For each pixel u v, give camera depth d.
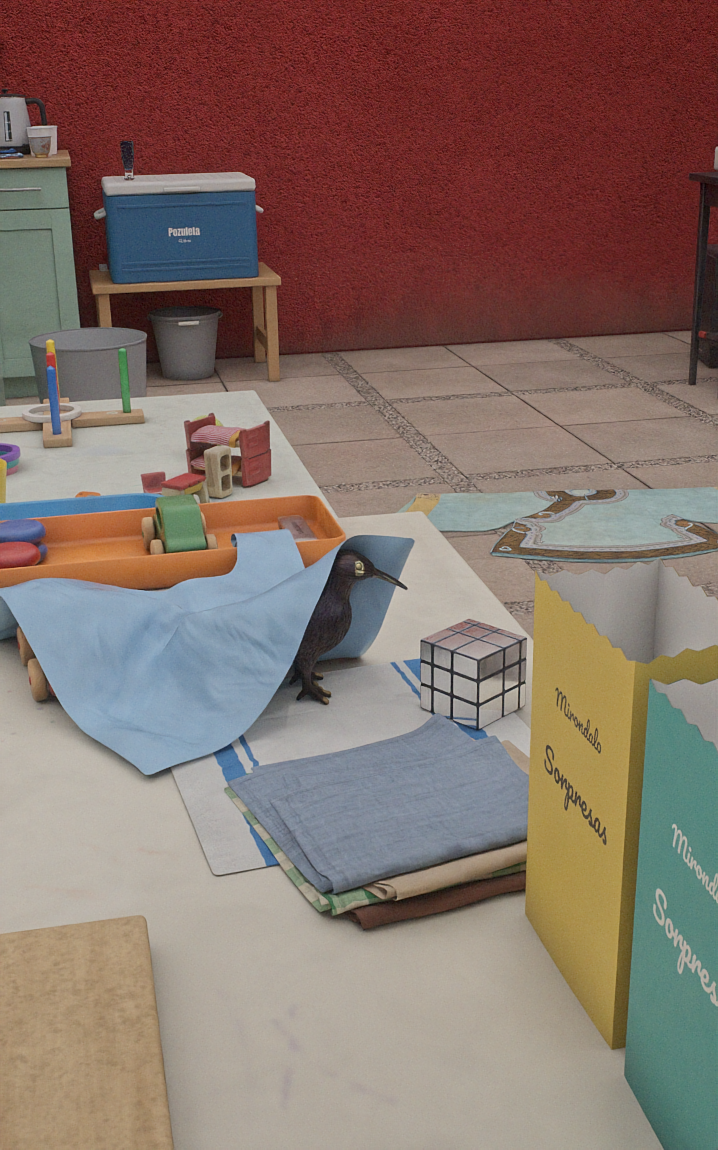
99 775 0.941
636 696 0.601
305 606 0.992
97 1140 0.589
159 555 1.262
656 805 0.583
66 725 1.014
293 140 5.752
